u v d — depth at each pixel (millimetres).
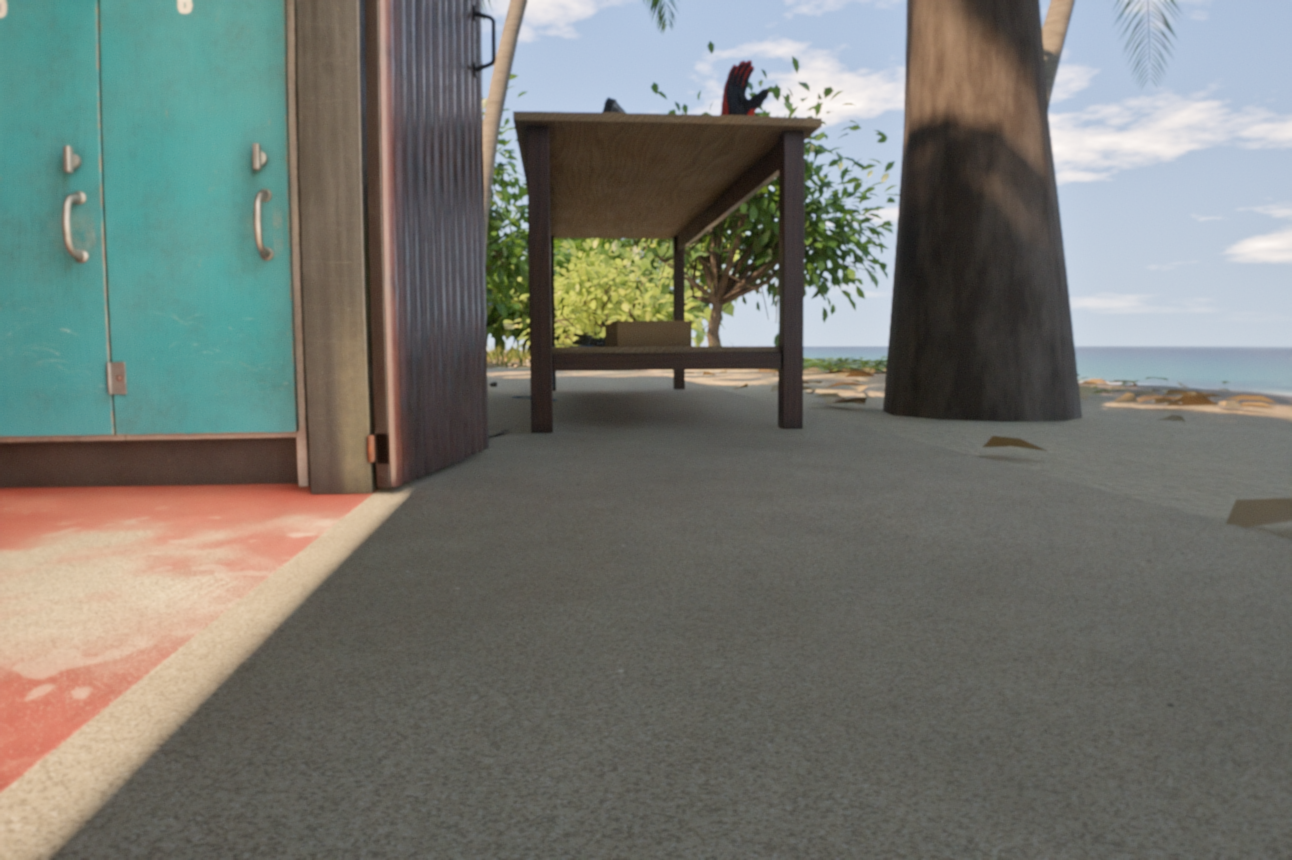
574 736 482
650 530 1029
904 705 518
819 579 806
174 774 431
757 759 452
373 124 1233
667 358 2221
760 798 412
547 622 685
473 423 1658
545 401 2192
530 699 533
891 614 697
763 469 1531
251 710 513
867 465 1571
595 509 1164
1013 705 514
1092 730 477
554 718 506
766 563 868
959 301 2731
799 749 463
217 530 1027
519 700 532
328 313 1255
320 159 1233
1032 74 2720
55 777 424
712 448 1851
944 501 1201
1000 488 1305
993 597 739
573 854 366
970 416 2712
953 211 2741
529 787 424
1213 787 408
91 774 428
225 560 880
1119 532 987
